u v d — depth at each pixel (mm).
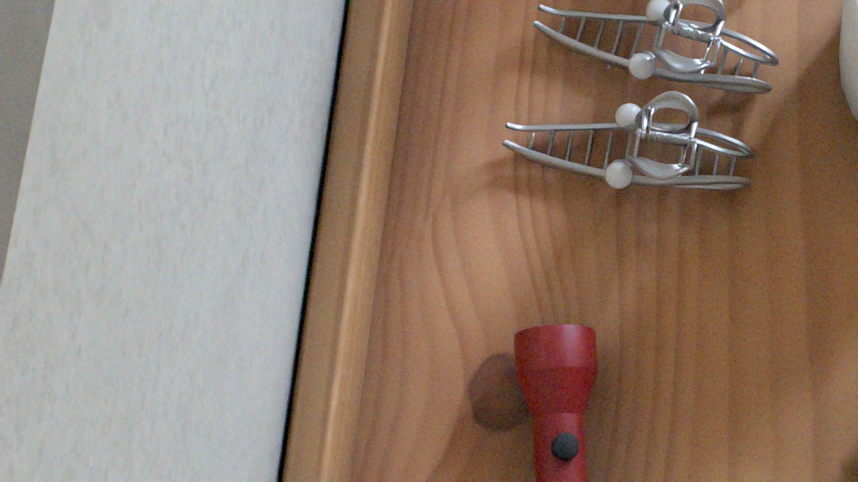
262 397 836
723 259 946
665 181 940
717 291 941
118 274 650
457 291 942
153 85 673
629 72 975
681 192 956
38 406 589
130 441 673
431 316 939
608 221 952
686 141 927
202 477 758
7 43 357
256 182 806
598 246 948
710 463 916
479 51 979
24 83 366
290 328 875
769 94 972
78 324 617
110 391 650
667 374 929
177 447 725
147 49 665
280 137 838
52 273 593
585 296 941
